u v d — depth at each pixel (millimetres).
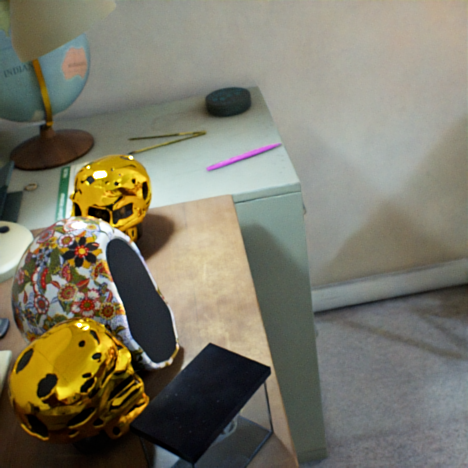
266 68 1580
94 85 1549
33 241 765
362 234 1859
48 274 730
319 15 1532
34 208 1208
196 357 672
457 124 1720
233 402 617
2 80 1195
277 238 1216
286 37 1548
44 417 620
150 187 983
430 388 1675
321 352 1828
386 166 1757
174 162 1286
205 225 1046
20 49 801
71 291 727
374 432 1587
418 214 1848
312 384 1416
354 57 1594
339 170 1746
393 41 1586
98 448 687
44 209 1200
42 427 631
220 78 1579
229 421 609
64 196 1226
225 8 1498
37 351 638
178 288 921
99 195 928
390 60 1609
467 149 1762
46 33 775
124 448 705
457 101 1687
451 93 1673
